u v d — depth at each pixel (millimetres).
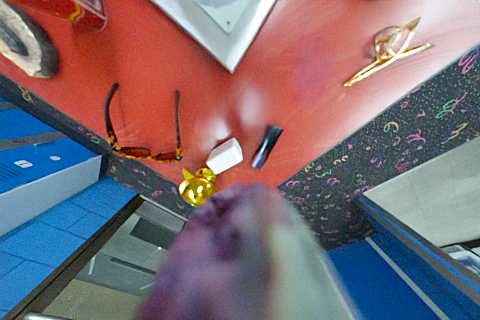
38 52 163
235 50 154
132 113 225
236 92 194
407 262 1248
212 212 73
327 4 135
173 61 177
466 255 1437
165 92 201
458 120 768
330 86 178
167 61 177
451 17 130
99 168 1125
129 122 235
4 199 585
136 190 1431
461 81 659
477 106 715
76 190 1030
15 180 625
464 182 1026
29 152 734
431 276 923
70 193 987
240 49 153
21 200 664
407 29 139
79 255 872
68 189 939
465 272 605
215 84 190
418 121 795
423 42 143
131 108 220
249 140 237
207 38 150
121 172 1288
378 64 159
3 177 601
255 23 139
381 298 1250
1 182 588
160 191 1402
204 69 180
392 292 1220
